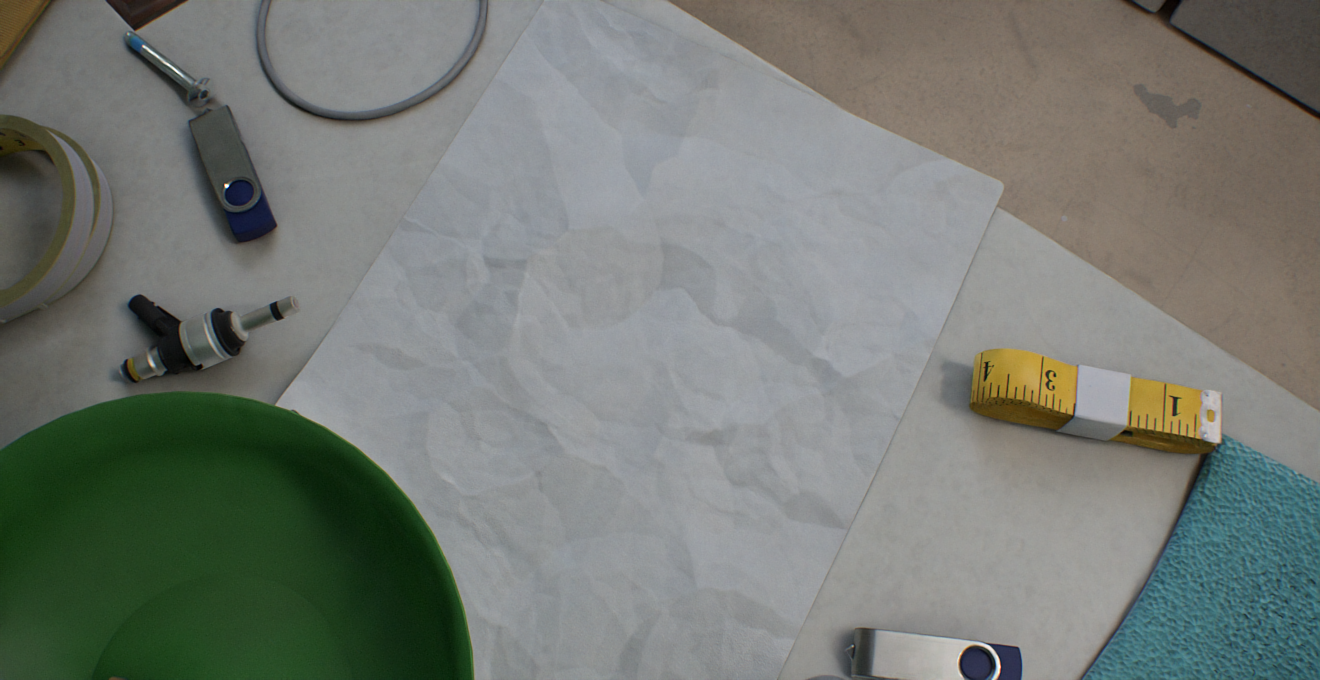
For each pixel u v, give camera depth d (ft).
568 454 1.522
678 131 1.677
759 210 1.638
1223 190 5.011
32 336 1.554
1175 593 1.468
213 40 1.710
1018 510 1.515
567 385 1.549
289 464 1.393
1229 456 1.527
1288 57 4.955
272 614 1.434
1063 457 1.540
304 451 1.349
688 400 1.548
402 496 1.267
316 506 1.415
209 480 1.418
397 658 1.383
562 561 1.477
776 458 1.527
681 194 1.642
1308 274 4.894
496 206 1.629
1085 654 1.458
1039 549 1.500
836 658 1.449
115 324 1.563
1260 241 4.937
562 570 1.473
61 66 1.690
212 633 1.424
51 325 1.560
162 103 1.674
